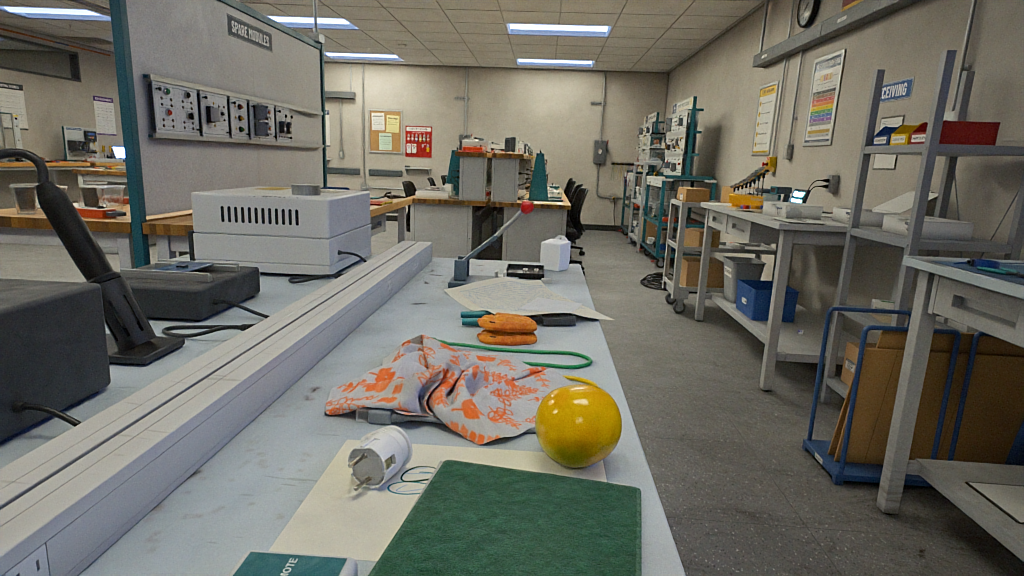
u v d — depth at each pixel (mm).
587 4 5889
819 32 4263
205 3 2793
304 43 3927
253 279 1085
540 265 1478
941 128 2354
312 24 7517
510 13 6372
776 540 1956
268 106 3394
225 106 2946
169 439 465
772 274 4732
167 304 923
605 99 10155
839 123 4116
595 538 427
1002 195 2636
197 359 628
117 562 393
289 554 359
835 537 1987
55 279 5221
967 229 2531
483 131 10389
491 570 390
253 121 3230
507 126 10346
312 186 1294
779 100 5110
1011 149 2356
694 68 8297
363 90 10345
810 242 3080
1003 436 2313
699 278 4625
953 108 2935
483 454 552
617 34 7206
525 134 10356
